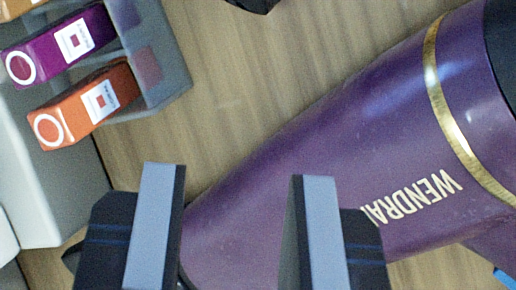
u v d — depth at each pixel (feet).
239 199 1.429
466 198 1.217
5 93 1.600
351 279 0.504
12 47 1.421
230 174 1.483
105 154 1.770
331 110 1.322
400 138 1.224
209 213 1.483
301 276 0.479
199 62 1.606
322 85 1.527
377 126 1.245
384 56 1.300
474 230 1.277
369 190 1.267
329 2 1.466
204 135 1.660
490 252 1.346
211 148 1.665
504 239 1.319
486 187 1.196
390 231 1.292
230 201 1.445
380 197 1.262
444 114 1.181
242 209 1.421
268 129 1.602
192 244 1.509
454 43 1.193
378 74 1.275
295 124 1.388
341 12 1.465
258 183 1.399
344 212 0.557
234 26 1.551
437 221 1.256
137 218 0.508
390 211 1.265
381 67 1.281
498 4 1.176
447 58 1.191
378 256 0.523
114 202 0.543
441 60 1.197
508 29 1.147
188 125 1.666
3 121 1.606
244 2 1.423
